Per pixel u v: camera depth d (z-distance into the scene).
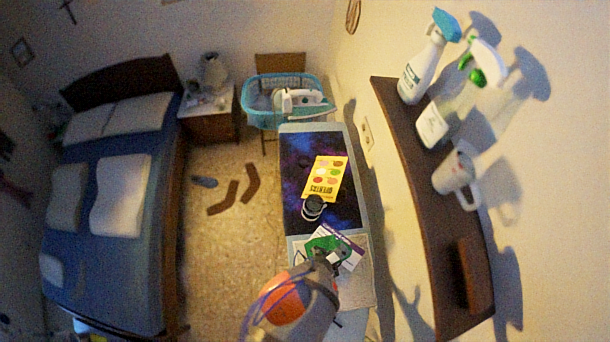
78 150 1.301
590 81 0.085
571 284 0.105
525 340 0.150
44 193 1.361
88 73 1.197
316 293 0.363
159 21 1.066
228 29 1.261
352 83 1.083
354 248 0.788
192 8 1.057
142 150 1.339
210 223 1.646
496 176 0.306
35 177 1.229
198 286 1.400
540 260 0.182
